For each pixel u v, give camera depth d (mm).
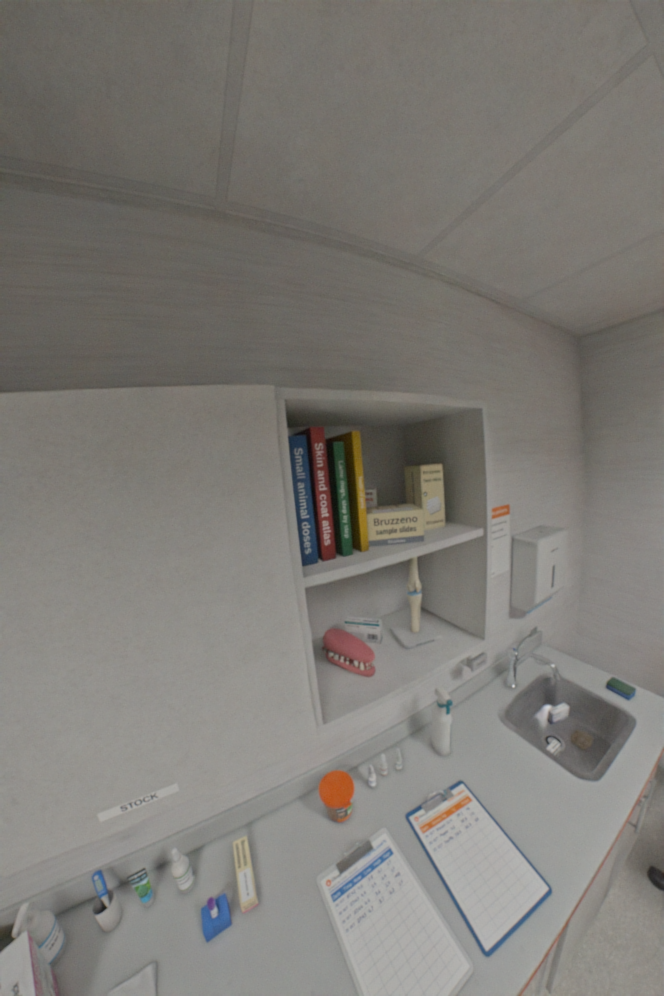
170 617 358
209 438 367
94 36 275
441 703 906
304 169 513
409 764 893
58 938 458
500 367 1117
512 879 552
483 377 1068
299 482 517
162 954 468
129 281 543
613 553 1457
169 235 566
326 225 673
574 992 709
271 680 428
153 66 317
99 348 532
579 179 536
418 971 434
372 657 616
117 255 526
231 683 399
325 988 424
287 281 702
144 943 483
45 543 289
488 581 686
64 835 301
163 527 349
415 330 902
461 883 561
